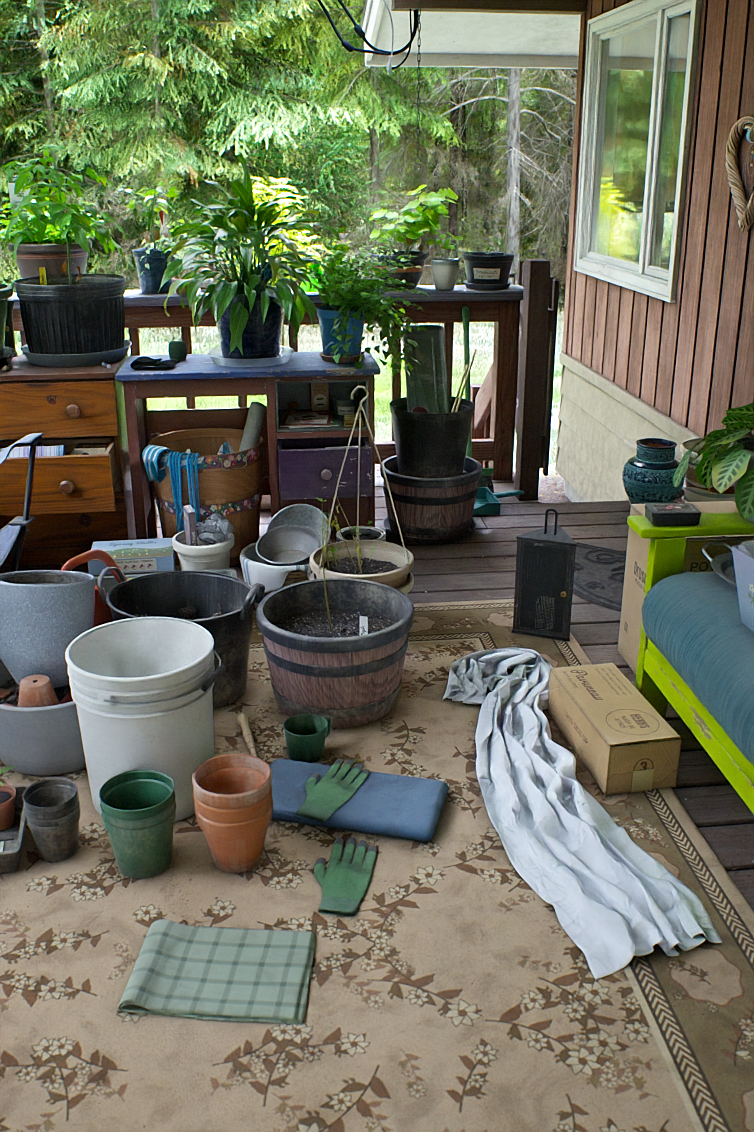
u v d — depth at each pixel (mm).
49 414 3340
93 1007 1658
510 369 4303
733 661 1954
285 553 3178
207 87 15311
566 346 6906
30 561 3521
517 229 16872
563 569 2876
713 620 2092
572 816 2069
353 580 2695
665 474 3894
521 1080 1523
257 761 2005
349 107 15449
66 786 2040
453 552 3640
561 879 1936
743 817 2157
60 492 3209
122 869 1964
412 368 3465
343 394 3696
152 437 3675
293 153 15456
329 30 15581
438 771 2317
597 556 3572
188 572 2734
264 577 3032
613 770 2201
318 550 3000
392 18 6678
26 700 2221
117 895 1918
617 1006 1659
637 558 2708
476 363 11733
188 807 2140
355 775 2227
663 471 3894
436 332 3855
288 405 3647
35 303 3326
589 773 2304
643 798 2213
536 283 3887
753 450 2456
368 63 7249
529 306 3916
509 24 6816
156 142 14674
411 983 1710
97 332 3388
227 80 15705
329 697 2439
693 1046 1579
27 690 2217
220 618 2457
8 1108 1471
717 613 2103
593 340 6375
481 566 3516
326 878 1958
